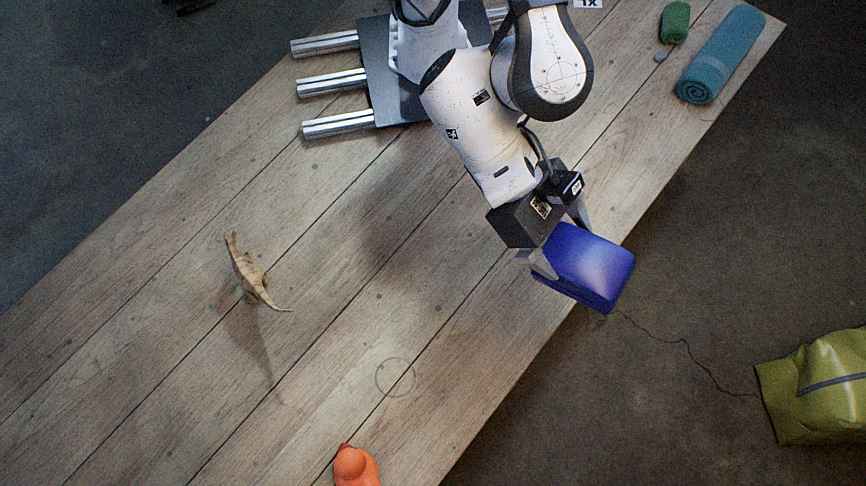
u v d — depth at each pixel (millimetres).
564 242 923
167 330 1232
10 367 1210
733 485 1865
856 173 2249
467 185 1340
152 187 1352
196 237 1306
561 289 948
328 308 1243
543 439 1925
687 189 2237
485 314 1232
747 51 1394
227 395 1182
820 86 2391
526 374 2000
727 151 2292
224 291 1260
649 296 2090
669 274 2118
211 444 1149
